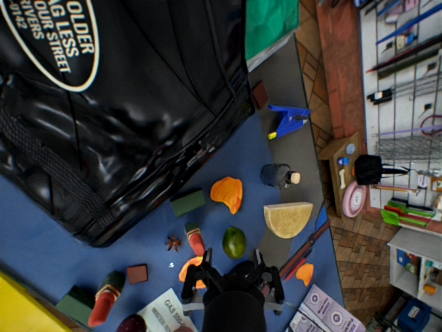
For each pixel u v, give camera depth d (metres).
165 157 0.220
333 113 1.533
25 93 0.155
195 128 0.214
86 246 0.253
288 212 0.393
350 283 2.546
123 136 0.187
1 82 0.152
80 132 0.176
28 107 0.159
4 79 0.150
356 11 1.078
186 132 0.213
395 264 2.911
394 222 1.339
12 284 0.358
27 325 0.383
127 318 0.296
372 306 3.145
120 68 0.161
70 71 0.152
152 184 0.227
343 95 1.388
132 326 0.283
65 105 0.163
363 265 2.586
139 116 0.182
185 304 0.199
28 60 0.145
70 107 0.163
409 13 0.885
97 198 0.212
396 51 1.000
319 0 1.212
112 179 0.206
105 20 0.147
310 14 1.245
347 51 1.220
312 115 1.477
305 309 0.537
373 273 2.812
